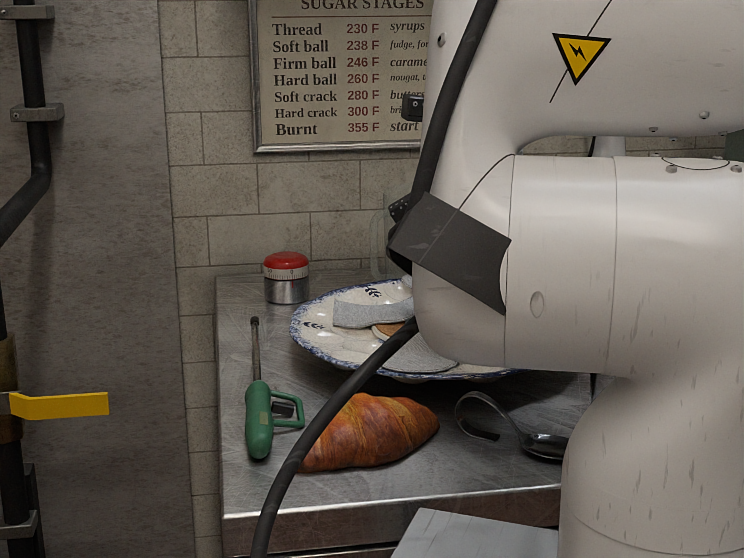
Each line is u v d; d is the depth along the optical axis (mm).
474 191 386
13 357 975
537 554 676
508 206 385
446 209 384
